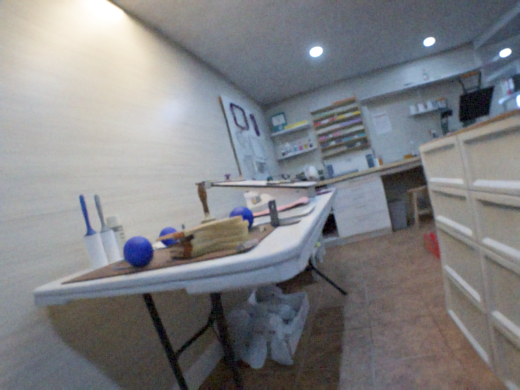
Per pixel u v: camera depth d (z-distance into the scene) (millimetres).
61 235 846
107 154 1123
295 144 4023
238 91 3095
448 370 870
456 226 942
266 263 395
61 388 693
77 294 559
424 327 1188
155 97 1545
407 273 1896
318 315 1730
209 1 1557
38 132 824
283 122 3935
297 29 2143
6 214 681
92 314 880
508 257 592
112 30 1272
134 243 536
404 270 1967
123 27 1363
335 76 3495
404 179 3548
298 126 3742
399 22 2248
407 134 3453
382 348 1161
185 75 1959
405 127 3450
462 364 872
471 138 657
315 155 3939
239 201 2358
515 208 547
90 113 1067
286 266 401
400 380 916
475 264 834
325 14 1969
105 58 1197
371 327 1377
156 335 1138
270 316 1317
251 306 1744
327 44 2520
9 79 746
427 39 2708
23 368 620
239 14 1776
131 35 1423
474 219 755
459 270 1008
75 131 980
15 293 656
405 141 3476
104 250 885
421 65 3241
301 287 2340
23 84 789
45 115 858
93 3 1163
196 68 2170
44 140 844
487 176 642
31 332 666
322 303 1894
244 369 1343
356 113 3585
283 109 4015
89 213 978
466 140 691
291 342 1368
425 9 2088
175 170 1586
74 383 735
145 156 1362
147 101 1465
